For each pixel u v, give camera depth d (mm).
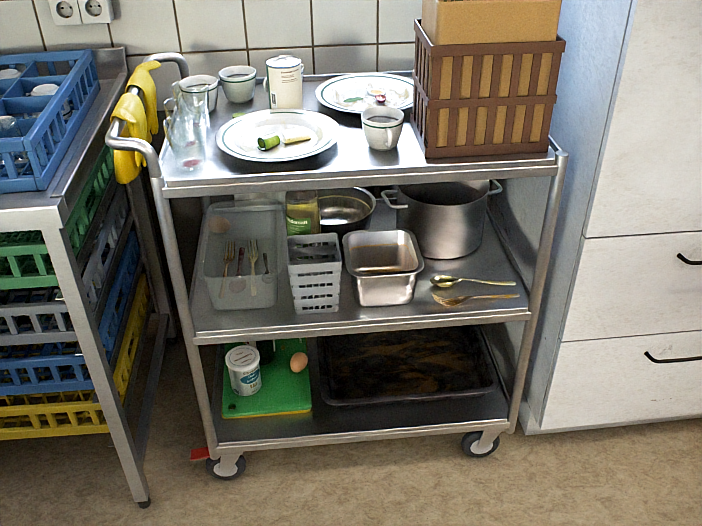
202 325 1368
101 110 1413
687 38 1090
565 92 1354
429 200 1698
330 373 1728
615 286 1396
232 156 1232
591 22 1211
